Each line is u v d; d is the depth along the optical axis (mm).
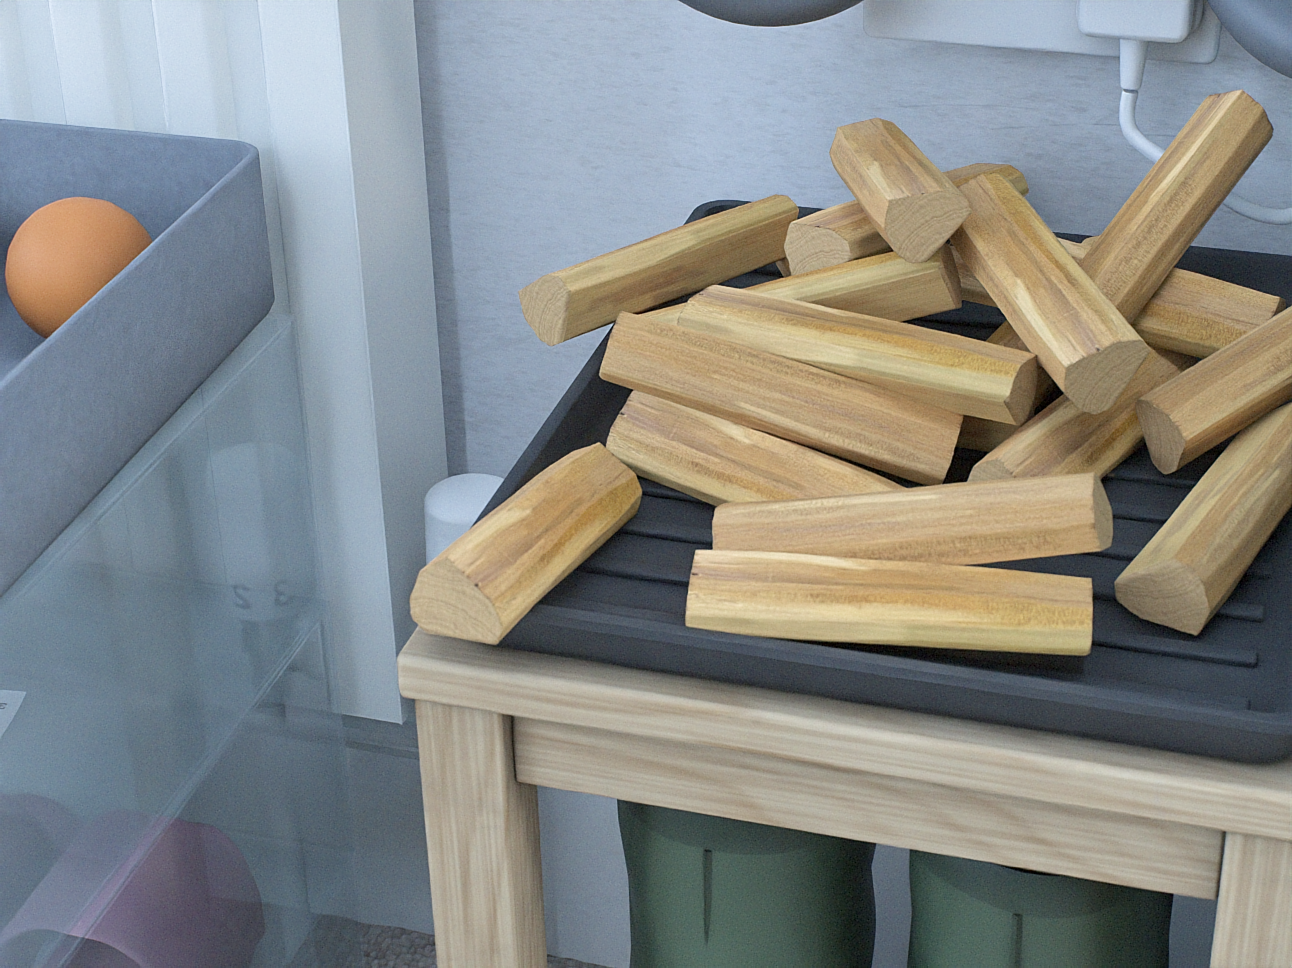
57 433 877
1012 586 788
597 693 803
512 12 1104
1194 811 755
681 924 886
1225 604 823
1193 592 800
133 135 1036
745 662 788
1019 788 771
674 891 881
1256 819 750
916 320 1022
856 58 1065
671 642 788
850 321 889
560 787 843
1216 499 833
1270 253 1053
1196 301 923
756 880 872
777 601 789
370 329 1083
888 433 871
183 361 969
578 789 841
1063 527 781
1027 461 864
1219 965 787
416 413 1151
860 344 875
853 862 899
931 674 764
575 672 810
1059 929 835
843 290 927
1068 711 760
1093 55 1033
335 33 1014
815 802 813
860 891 915
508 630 781
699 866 872
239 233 1006
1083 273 884
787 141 1095
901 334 877
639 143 1117
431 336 1157
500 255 1168
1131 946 851
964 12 1003
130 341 923
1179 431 870
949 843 805
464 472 1237
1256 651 804
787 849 867
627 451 904
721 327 895
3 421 839
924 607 783
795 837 867
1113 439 895
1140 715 753
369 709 1192
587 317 958
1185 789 752
